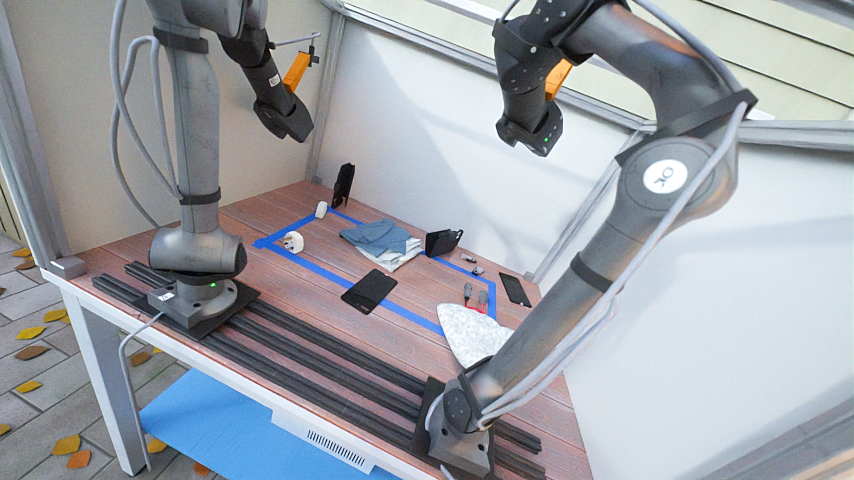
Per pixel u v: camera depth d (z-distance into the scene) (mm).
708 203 196
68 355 1022
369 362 496
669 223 196
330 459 850
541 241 996
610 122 810
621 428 467
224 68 610
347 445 440
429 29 1045
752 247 393
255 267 622
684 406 389
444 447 386
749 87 874
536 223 976
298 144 979
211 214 397
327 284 655
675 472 365
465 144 935
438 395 481
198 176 358
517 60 330
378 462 437
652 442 409
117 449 753
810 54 812
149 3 260
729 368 358
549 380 266
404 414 451
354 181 1092
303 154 1033
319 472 814
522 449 477
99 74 426
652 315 505
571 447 512
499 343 641
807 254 331
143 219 583
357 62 921
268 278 607
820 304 302
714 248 447
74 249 491
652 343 481
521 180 934
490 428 462
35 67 364
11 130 349
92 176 471
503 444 473
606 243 254
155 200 590
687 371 406
